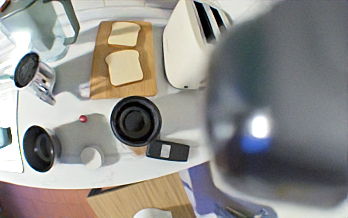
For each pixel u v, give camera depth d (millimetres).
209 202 632
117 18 398
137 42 382
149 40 398
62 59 305
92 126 308
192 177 840
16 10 66
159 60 416
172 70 350
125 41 355
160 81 402
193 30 244
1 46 162
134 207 360
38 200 600
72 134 282
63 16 279
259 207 295
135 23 381
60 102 285
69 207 754
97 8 327
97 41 338
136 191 380
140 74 350
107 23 360
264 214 260
